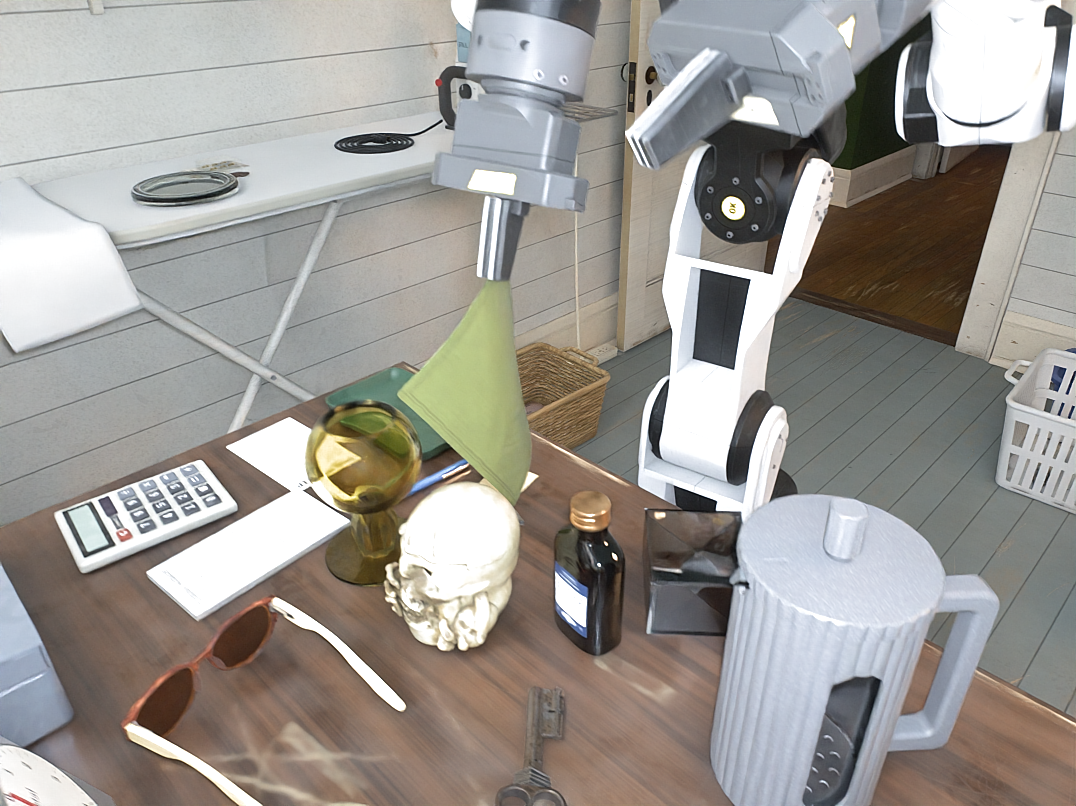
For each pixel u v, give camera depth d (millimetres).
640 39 2240
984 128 609
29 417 1526
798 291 3220
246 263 1734
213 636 619
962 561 1843
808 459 2201
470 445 642
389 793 557
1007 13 474
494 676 645
